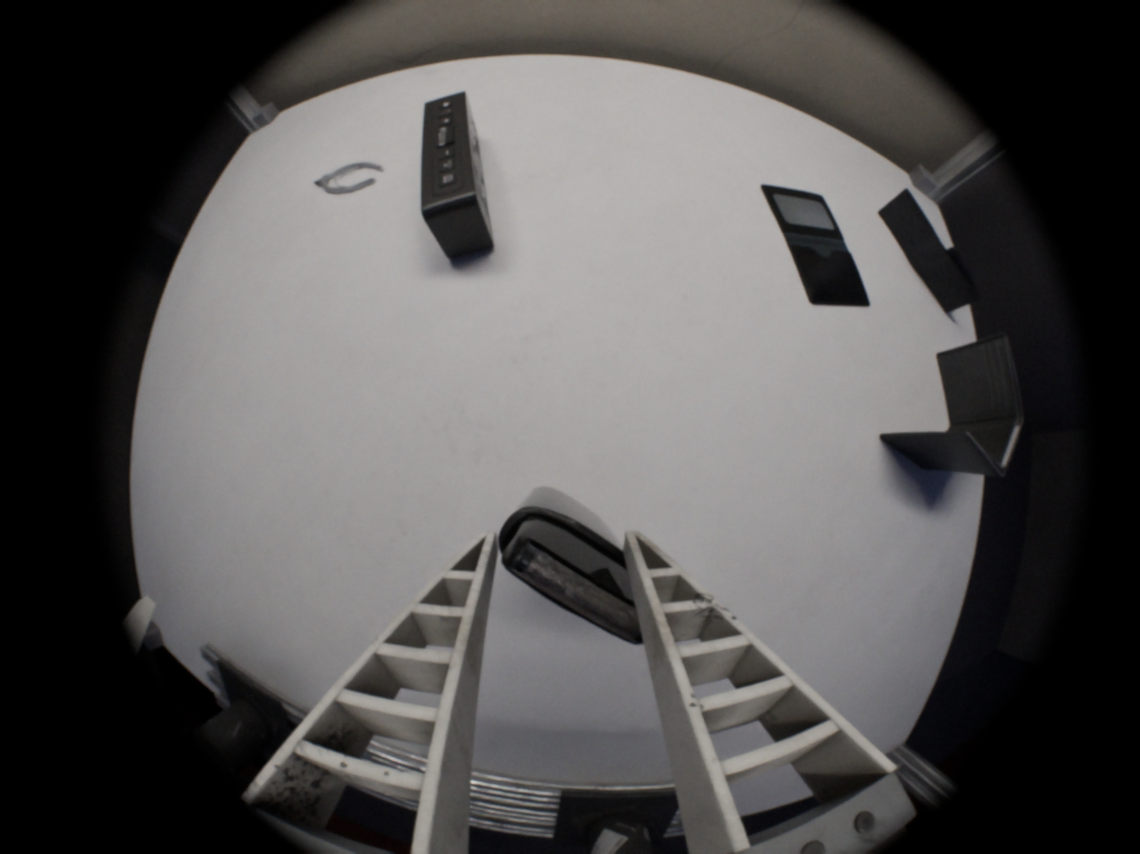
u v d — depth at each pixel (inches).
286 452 9.26
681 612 3.14
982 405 8.74
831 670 9.87
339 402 9.51
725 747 9.45
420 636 2.94
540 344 9.99
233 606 8.54
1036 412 37.43
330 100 10.32
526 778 8.86
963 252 17.14
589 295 10.18
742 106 11.44
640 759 9.26
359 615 9.09
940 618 10.34
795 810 40.54
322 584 9.06
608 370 10.06
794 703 2.06
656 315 10.25
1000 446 7.03
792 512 10.13
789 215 10.87
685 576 3.64
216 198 9.49
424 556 9.40
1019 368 27.99
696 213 10.63
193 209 16.46
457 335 9.87
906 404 10.74
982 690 45.61
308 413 9.41
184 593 8.17
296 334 9.53
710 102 11.31
